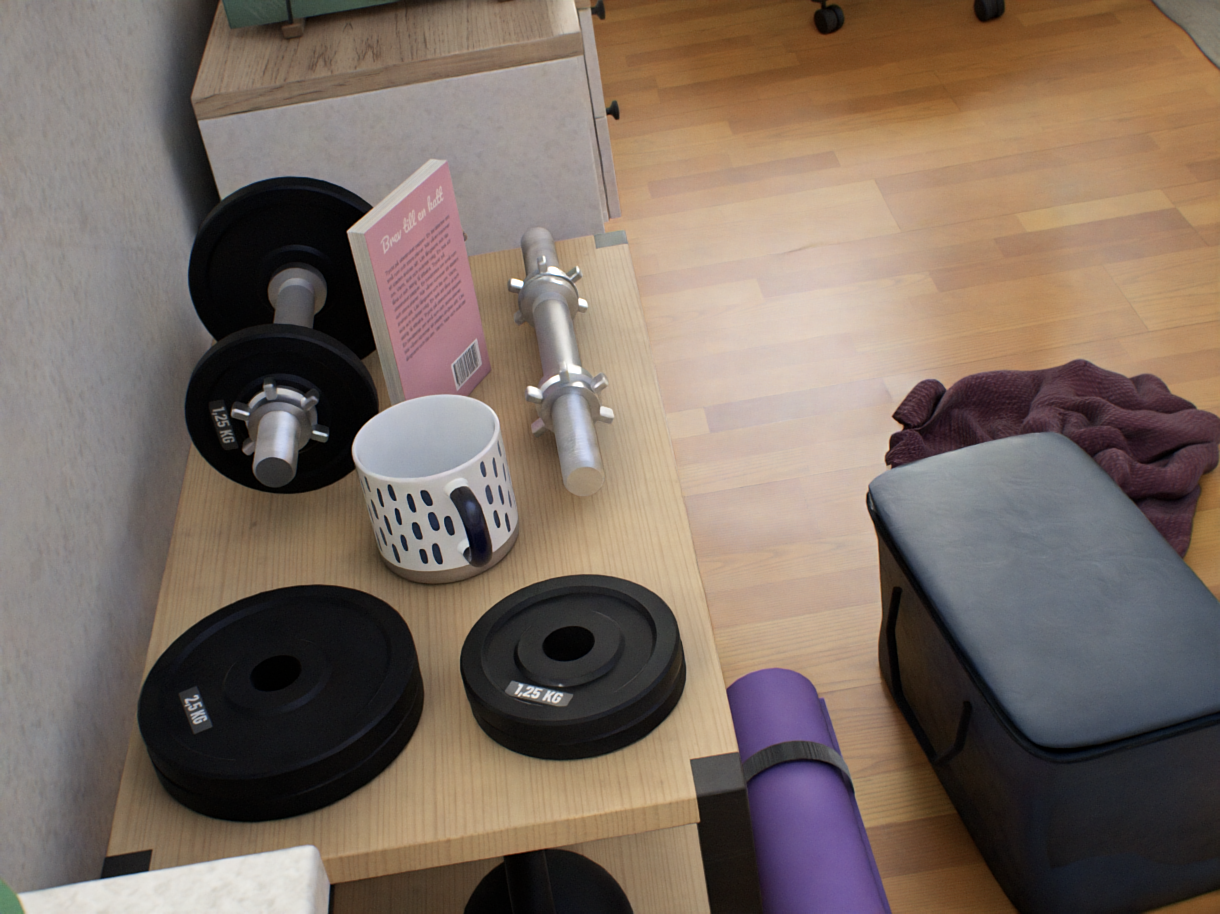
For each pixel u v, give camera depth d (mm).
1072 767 1415
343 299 1290
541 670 956
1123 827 1477
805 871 1498
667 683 946
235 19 1536
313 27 1550
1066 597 1545
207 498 1205
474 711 969
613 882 1351
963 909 1576
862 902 1472
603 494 1141
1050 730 1416
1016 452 1736
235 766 918
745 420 2290
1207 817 1497
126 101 1370
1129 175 2704
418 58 1448
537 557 1094
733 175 2906
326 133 1477
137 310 1298
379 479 1043
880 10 3428
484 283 1410
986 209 2679
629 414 1217
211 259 1261
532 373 1282
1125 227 2570
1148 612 1511
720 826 919
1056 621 1521
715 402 2336
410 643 983
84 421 1121
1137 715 1415
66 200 1162
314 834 921
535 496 1150
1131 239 2538
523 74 1462
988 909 1572
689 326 2514
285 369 1113
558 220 1545
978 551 1614
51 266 1106
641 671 943
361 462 1080
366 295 1149
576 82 1471
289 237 1257
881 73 3170
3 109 1062
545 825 907
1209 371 2229
